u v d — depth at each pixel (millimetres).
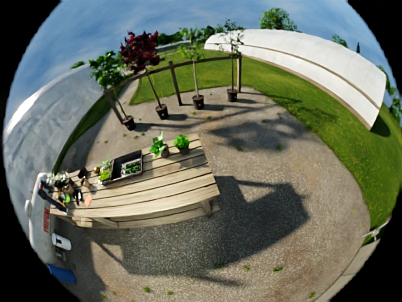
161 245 1129
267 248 966
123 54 1617
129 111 3692
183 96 3789
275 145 2022
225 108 3002
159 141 1064
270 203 1365
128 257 949
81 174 1025
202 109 3078
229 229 1231
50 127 2173
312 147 1846
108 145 2583
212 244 1123
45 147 1792
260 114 2702
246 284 676
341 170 1334
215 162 1945
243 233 1167
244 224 1245
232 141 2212
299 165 1658
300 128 2242
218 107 3067
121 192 883
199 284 748
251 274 767
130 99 4542
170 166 1039
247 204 1420
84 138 3090
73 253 627
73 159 2403
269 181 1587
